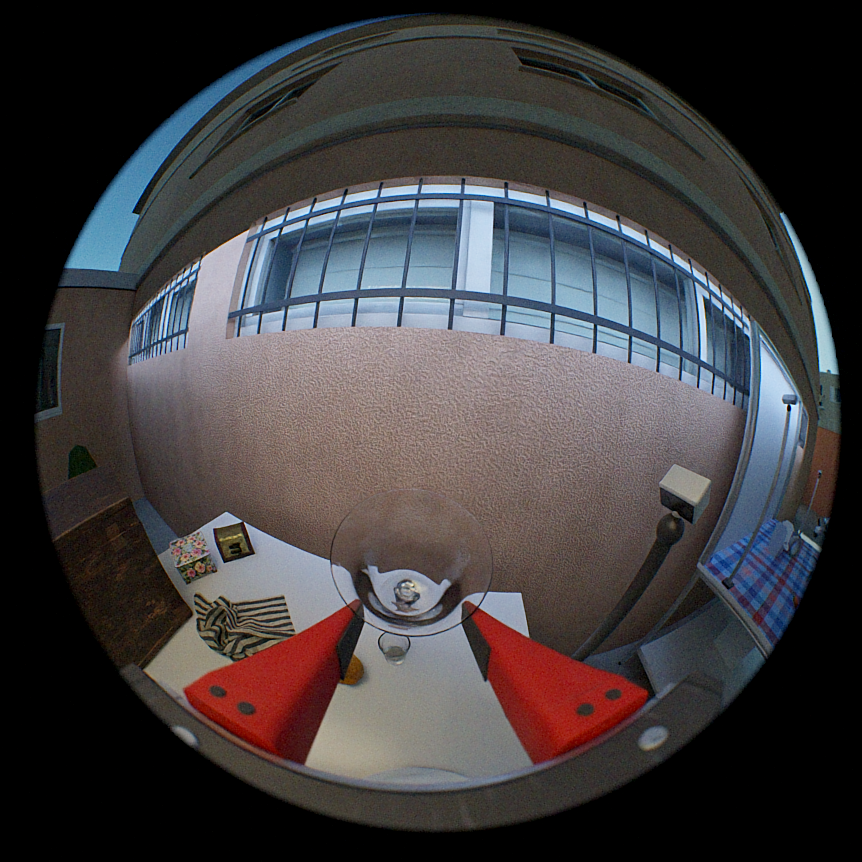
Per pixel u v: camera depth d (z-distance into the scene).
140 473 1.013
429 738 0.131
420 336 0.520
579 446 0.522
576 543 0.570
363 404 0.564
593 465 0.526
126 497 0.120
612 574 0.580
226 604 0.268
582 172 0.353
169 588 0.160
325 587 0.455
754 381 0.274
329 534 0.655
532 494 0.557
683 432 0.468
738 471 0.347
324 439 0.594
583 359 0.484
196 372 0.629
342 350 0.545
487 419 0.537
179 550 0.286
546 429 0.525
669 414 0.469
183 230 0.492
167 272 0.572
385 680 0.248
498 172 0.401
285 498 0.654
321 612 0.377
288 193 0.460
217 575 0.342
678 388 0.450
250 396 0.604
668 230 0.338
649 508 0.524
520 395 0.519
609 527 0.550
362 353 0.541
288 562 0.498
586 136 0.257
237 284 0.562
